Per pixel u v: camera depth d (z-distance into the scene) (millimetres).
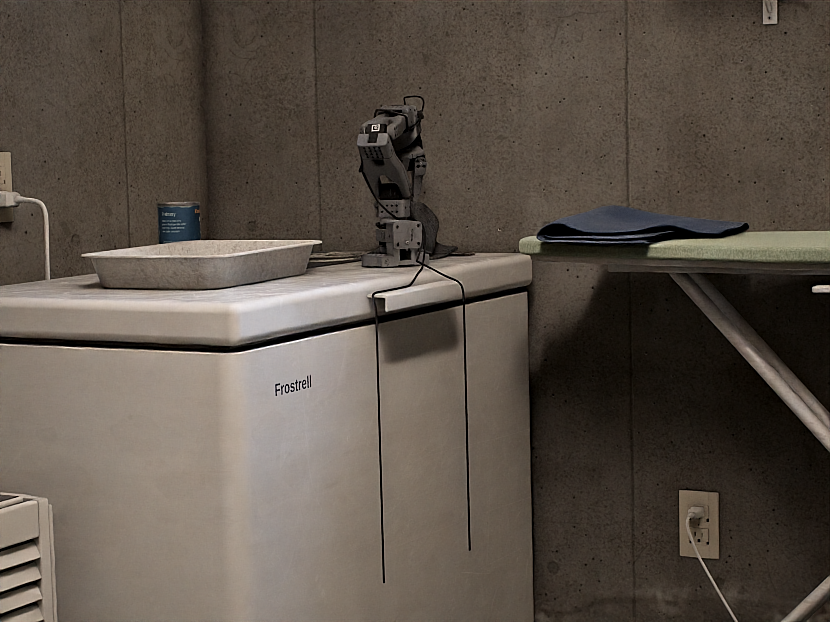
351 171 3414
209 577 2471
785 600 3101
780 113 3022
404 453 2828
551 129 3216
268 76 3479
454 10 3282
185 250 2938
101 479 2541
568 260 2878
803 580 3083
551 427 3274
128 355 2498
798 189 3020
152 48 3405
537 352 3272
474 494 3040
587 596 3274
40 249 3144
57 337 2558
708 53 3069
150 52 3400
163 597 2511
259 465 2476
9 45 3063
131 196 3361
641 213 3012
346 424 2673
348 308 2662
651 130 3130
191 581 2486
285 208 3490
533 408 3287
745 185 3062
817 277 3020
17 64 3082
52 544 2515
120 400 2512
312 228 3467
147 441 2497
